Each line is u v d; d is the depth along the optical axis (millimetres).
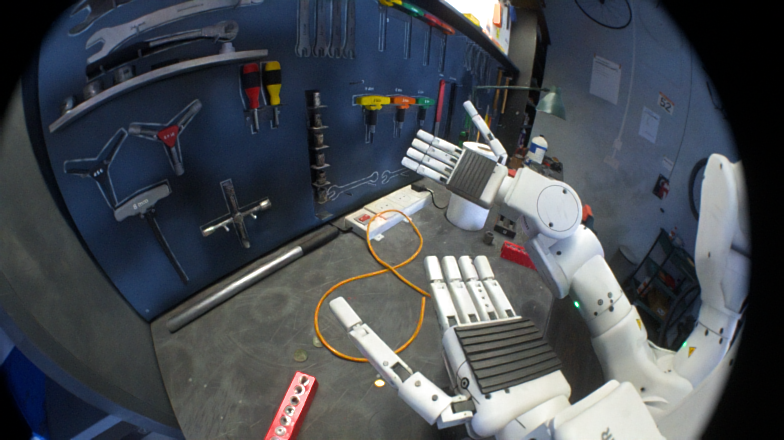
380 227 578
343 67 397
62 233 123
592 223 529
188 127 261
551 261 251
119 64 116
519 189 262
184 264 362
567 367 985
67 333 87
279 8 234
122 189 217
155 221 285
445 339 160
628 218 1267
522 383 107
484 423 93
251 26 229
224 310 392
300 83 358
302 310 408
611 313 176
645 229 1123
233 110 302
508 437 83
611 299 182
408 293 448
